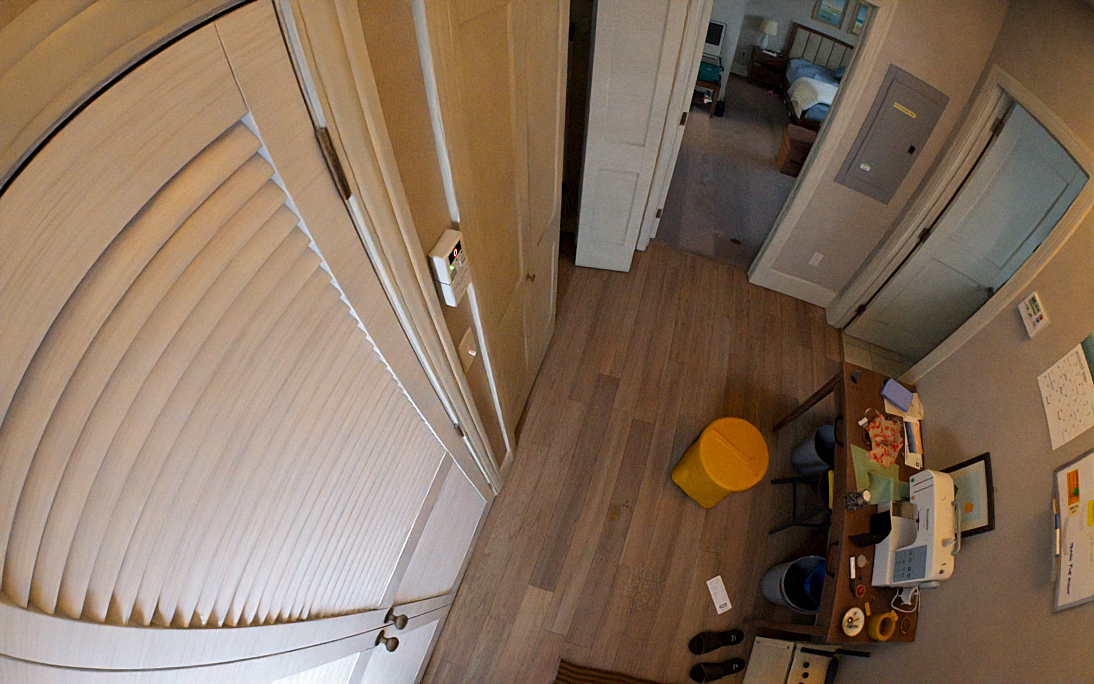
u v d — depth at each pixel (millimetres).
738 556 1726
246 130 264
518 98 859
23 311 107
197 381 282
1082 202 436
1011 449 737
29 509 108
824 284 2446
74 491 154
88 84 103
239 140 260
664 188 2509
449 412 967
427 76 458
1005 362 859
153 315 230
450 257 658
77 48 80
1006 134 901
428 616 1259
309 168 344
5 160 65
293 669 462
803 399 2197
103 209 155
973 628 577
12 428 104
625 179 2092
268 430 390
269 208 315
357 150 387
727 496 1903
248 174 283
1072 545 322
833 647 1172
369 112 375
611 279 2692
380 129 404
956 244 1508
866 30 1129
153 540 232
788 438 2064
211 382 306
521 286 1412
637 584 1681
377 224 473
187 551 276
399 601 933
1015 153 927
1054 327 616
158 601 233
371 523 704
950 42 887
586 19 1625
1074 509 367
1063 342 566
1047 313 656
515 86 819
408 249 559
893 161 1545
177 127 191
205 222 254
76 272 146
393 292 565
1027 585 442
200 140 216
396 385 674
